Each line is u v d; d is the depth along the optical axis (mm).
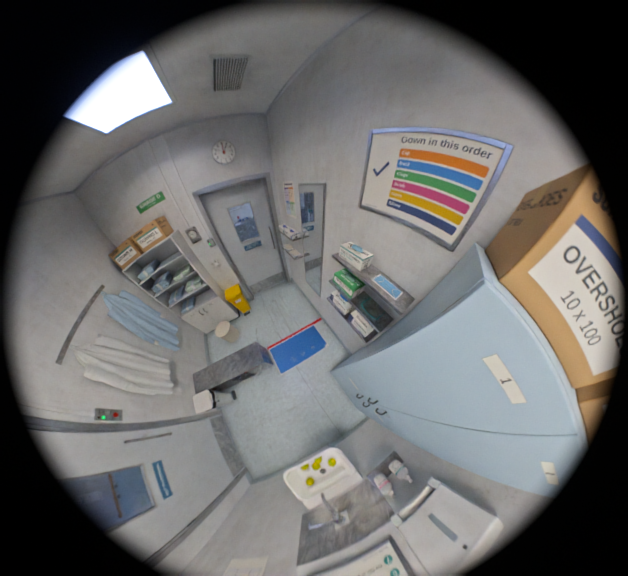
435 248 336
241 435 999
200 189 729
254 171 903
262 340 1884
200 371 1130
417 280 473
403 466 275
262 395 1374
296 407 1296
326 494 295
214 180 752
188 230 934
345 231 735
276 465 792
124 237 426
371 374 456
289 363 1667
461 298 109
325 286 1418
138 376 394
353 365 605
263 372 1576
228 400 1183
